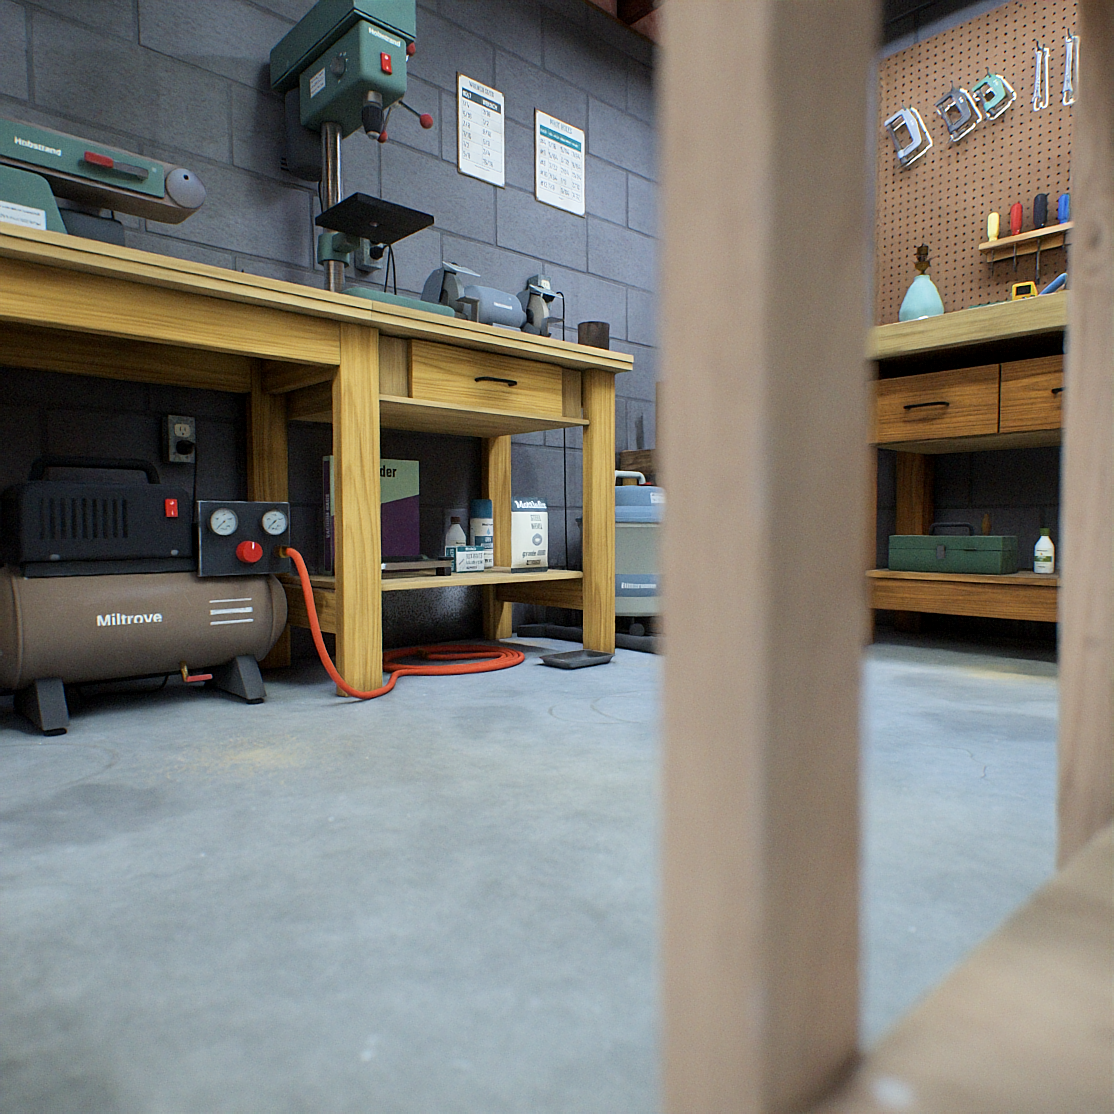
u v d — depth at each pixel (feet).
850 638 0.850
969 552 7.074
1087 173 1.666
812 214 0.776
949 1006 0.968
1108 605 1.657
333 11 5.766
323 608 5.781
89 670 4.745
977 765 3.885
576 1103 1.628
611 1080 1.694
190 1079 1.707
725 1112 0.781
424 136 7.676
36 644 4.470
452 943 2.241
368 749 4.169
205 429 6.378
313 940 2.262
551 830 3.059
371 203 5.560
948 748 4.176
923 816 3.208
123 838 3.008
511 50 8.365
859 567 0.860
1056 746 4.220
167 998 1.995
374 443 5.514
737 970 0.766
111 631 4.715
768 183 0.726
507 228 8.383
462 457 8.073
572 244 9.017
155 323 4.558
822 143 0.784
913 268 8.770
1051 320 6.139
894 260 8.918
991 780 3.660
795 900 0.788
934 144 8.583
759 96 0.723
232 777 3.720
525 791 3.505
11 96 5.488
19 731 4.583
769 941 0.758
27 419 5.580
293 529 6.887
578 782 3.625
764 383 0.731
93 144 4.793
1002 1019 0.944
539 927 2.327
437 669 6.197
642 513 8.063
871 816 3.206
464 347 6.120
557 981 2.055
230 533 5.126
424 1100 1.638
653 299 9.978
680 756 0.808
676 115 0.790
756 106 0.725
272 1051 1.792
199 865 2.764
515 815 3.217
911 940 2.259
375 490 5.528
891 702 5.245
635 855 2.828
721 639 0.768
